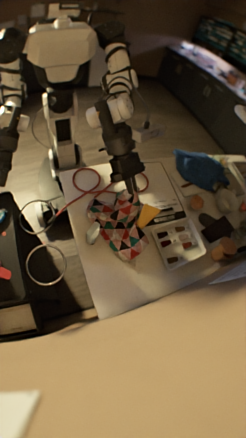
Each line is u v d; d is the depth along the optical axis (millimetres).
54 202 1324
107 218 638
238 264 531
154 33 1962
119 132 437
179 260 663
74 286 1315
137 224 629
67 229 1482
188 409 61
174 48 2253
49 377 158
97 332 373
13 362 229
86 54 479
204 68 1878
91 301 1292
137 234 626
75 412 83
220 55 1814
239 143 1947
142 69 2768
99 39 458
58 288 1287
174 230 718
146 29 1869
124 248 630
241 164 1029
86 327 479
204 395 68
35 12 1112
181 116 2549
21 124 538
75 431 60
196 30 1723
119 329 343
